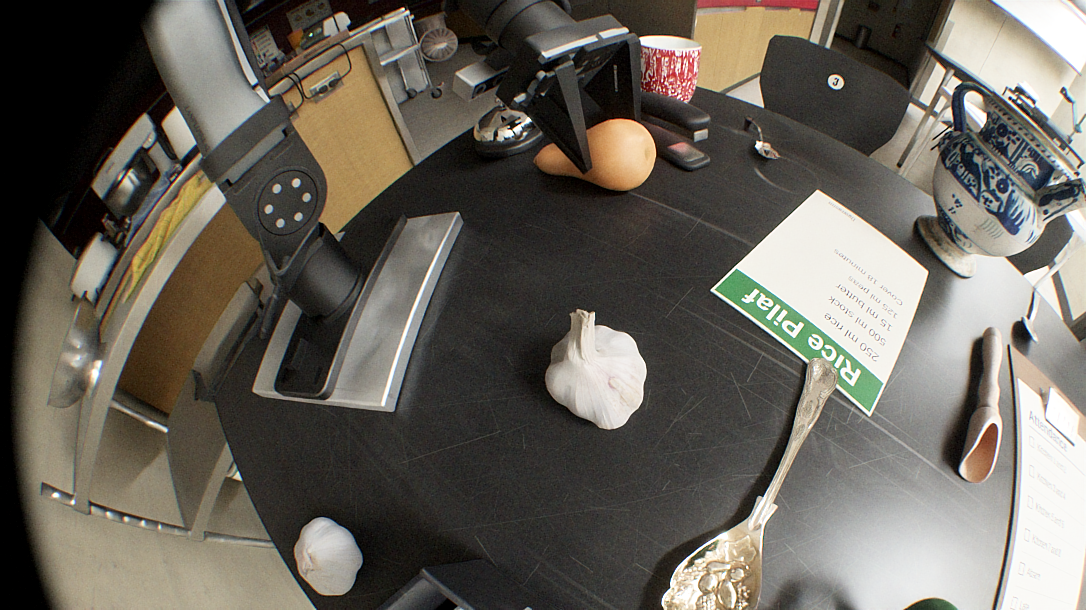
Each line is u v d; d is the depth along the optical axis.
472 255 0.265
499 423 0.213
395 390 0.213
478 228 0.278
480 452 0.206
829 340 0.237
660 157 0.320
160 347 0.404
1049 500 0.182
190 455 0.387
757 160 0.326
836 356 0.233
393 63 1.623
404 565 0.177
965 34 1.232
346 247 0.244
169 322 0.418
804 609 0.173
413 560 0.179
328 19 0.846
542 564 0.183
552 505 0.196
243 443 0.197
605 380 0.179
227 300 0.621
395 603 0.101
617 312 0.244
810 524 0.192
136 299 0.139
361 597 0.166
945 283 0.274
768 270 0.260
